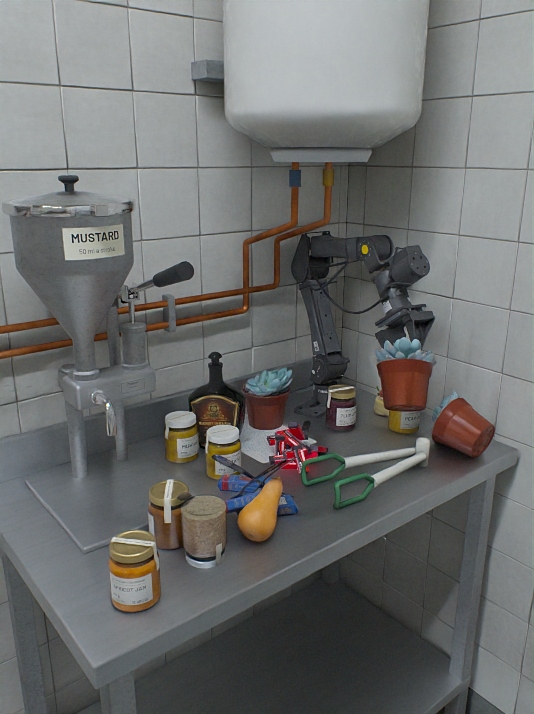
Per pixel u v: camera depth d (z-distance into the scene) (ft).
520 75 4.253
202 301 4.987
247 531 3.502
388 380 4.284
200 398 4.569
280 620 6.032
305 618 6.059
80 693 5.167
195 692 5.224
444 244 4.986
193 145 4.596
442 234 4.984
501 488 5.002
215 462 4.219
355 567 6.615
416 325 4.428
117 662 2.787
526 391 4.668
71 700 5.127
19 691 4.797
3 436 4.233
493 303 4.744
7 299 4.029
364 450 4.703
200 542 3.296
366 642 5.763
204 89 4.541
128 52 4.131
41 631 4.790
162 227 4.600
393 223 5.346
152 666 5.599
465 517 5.342
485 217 4.660
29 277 3.382
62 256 3.274
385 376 4.310
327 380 5.405
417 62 3.887
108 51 4.049
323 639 5.798
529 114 4.256
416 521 5.798
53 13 3.799
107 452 4.662
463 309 4.962
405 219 5.239
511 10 4.217
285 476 4.321
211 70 4.323
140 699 5.156
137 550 2.986
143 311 4.671
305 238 5.157
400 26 3.684
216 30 4.488
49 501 3.930
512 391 4.760
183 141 4.537
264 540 3.606
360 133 3.909
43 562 3.407
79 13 3.882
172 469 4.413
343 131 3.858
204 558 3.440
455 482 4.267
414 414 4.929
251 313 5.328
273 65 3.710
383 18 3.609
